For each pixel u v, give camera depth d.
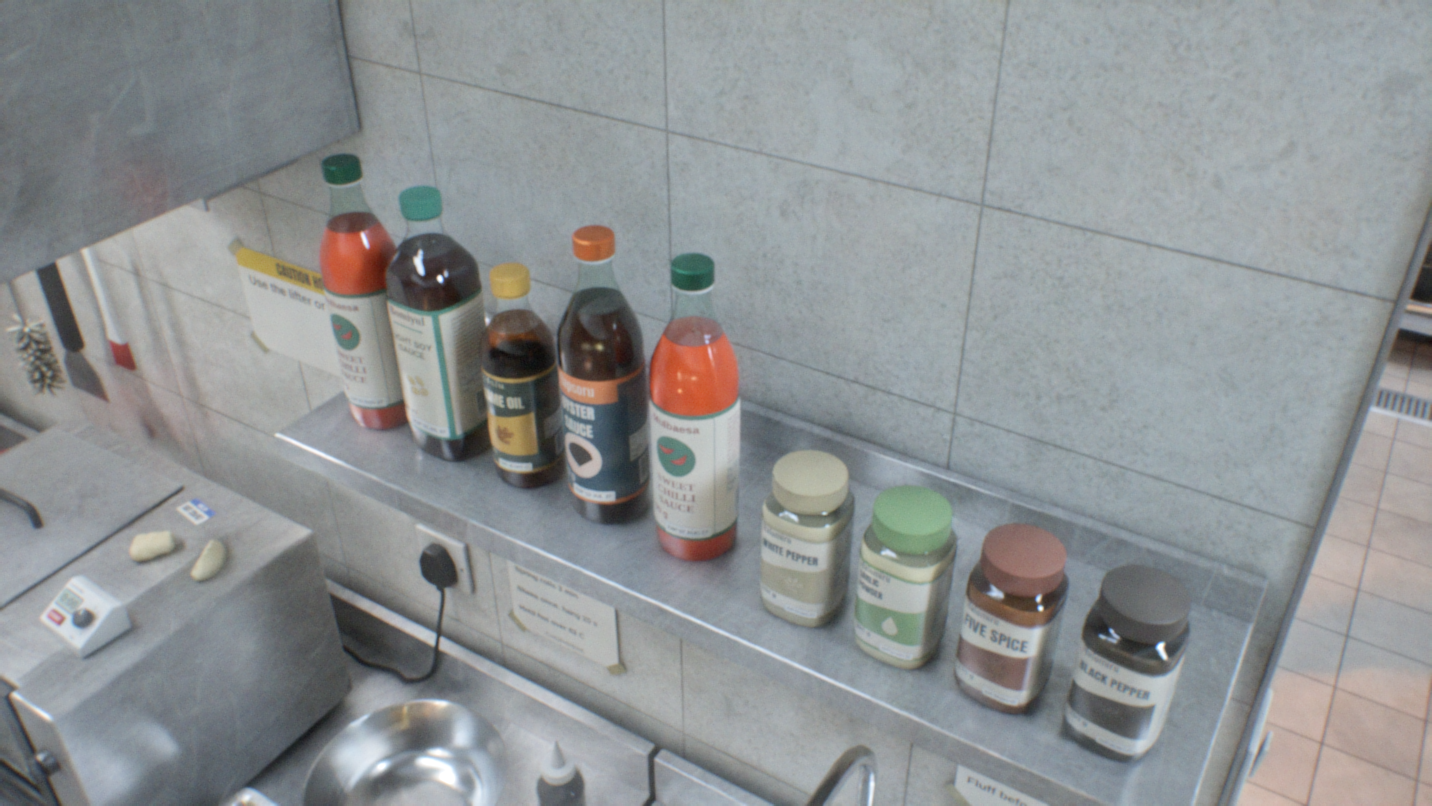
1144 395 0.946
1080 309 0.940
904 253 1.001
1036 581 0.829
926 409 1.067
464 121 1.201
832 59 0.950
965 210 0.952
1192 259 0.873
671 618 0.995
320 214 1.399
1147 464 0.974
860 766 1.177
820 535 0.914
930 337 1.028
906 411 1.080
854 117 0.965
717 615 0.985
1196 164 0.839
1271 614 0.980
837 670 0.934
